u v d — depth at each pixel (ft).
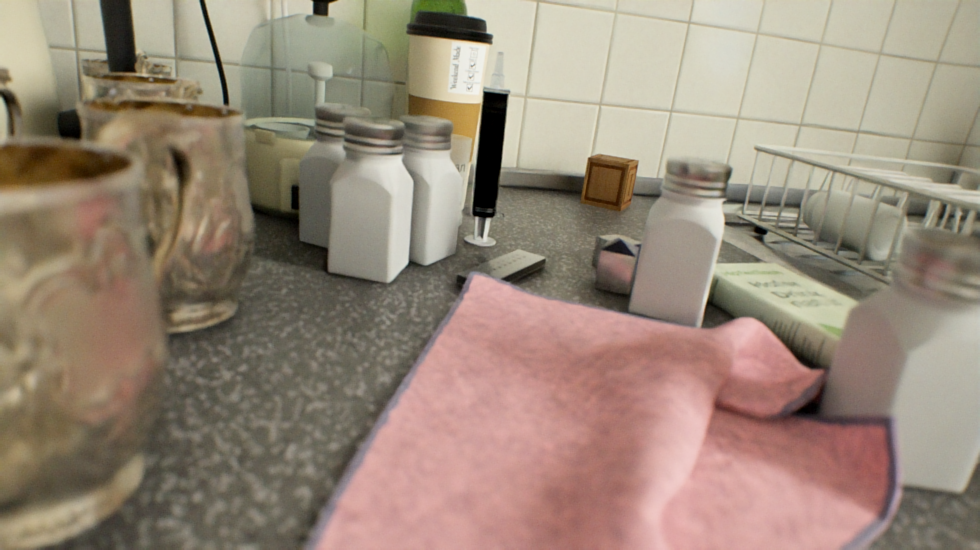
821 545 0.689
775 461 0.839
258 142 1.637
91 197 0.509
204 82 2.181
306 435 0.786
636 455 0.725
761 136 2.718
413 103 1.872
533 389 0.945
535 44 2.377
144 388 0.598
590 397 0.910
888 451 0.776
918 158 2.935
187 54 2.140
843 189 2.904
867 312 0.854
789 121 2.722
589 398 0.909
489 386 0.937
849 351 0.886
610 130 2.561
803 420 0.932
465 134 1.889
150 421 0.632
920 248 0.778
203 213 0.943
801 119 2.731
